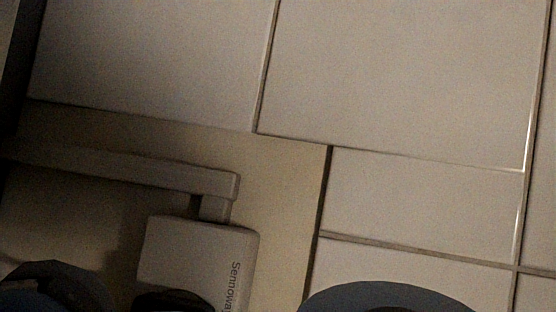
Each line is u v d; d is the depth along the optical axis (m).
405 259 0.287
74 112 0.334
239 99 0.313
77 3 0.338
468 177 0.287
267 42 0.316
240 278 0.271
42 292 0.091
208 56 0.319
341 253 0.292
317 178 0.305
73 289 0.092
